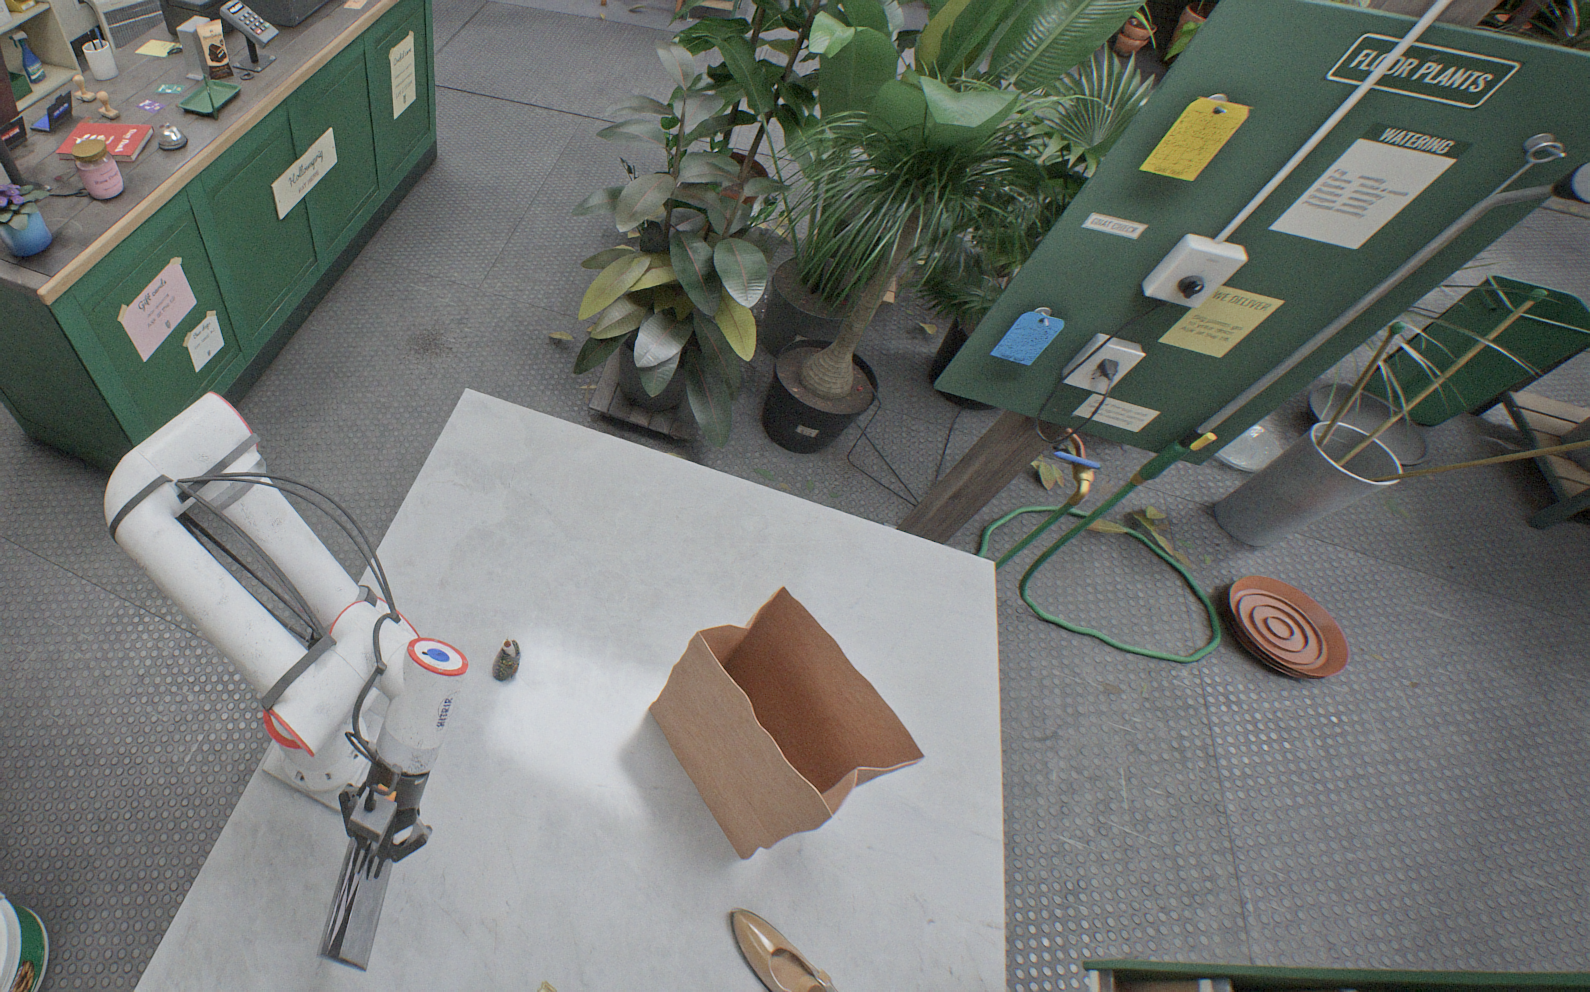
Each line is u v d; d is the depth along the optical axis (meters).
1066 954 1.551
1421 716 1.833
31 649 2.053
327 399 2.629
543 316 2.881
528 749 1.209
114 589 2.168
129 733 1.903
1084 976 1.524
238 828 1.141
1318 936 1.545
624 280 2.024
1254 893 1.604
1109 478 2.342
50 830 1.758
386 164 3.140
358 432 2.530
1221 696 1.890
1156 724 1.852
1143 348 1.398
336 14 2.594
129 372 2.044
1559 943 1.502
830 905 1.057
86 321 1.827
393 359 2.748
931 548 1.427
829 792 0.927
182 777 1.832
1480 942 1.516
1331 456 2.034
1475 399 2.314
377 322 2.878
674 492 1.524
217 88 2.251
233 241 2.304
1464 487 2.281
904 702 1.241
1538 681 1.874
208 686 1.979
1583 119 0.903
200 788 1.815
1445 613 2.011
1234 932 1.559
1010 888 1.635
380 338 2.821
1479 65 0.917
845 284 2.549
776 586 1.384
